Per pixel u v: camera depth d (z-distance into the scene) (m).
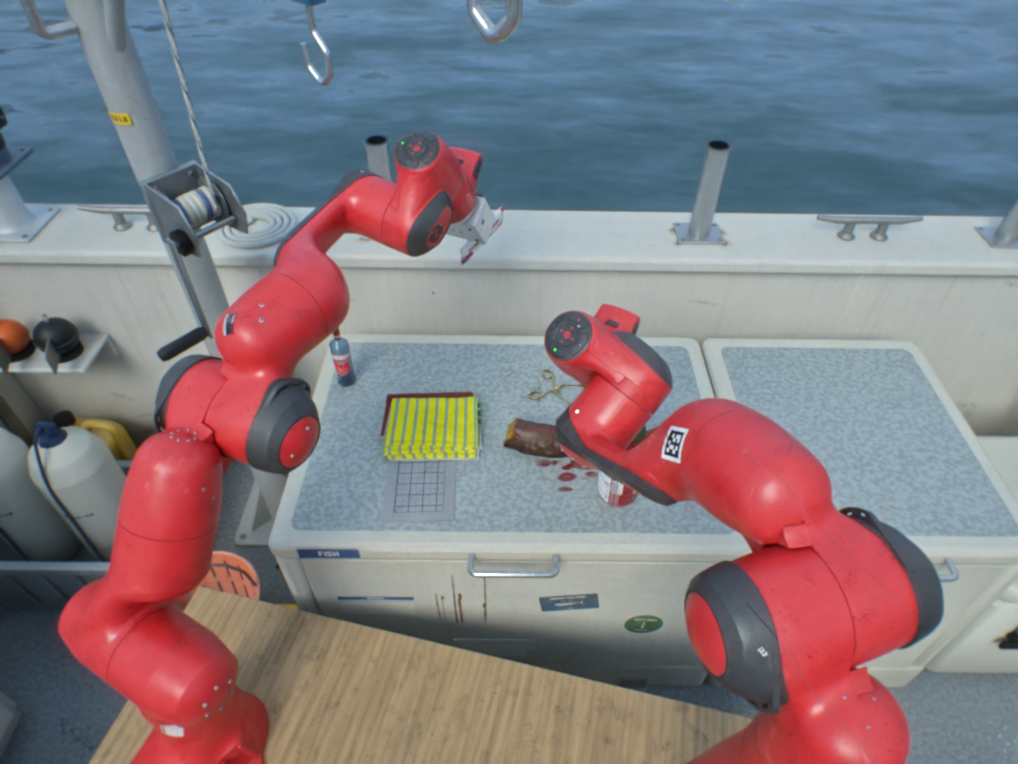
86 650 0.829
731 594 0.537
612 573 1.249
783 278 1.623
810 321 1.717
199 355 0.872
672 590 1.293
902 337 1.754
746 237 1.624
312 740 1.096
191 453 0.771
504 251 1.566
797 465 0.571
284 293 0.829
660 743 1.100
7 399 1.826
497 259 1.553
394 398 1.408
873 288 1.644
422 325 1.728
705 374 1.511
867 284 1.635
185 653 0.810
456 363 1.522
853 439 1.375
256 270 1.610
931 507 1.257
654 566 1.231
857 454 1.347
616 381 0.870
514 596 1.310
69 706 1.570
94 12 1.012
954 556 1.198
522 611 1.353
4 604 1.717
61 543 1.715
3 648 1.665
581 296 1.662
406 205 1.000
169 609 0.868
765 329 1.736
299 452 0.820
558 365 0.899
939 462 1.335
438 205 1.018
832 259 1.562
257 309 0.807
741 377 1.502
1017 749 1.532
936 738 1.546
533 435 1.304
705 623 0.545
